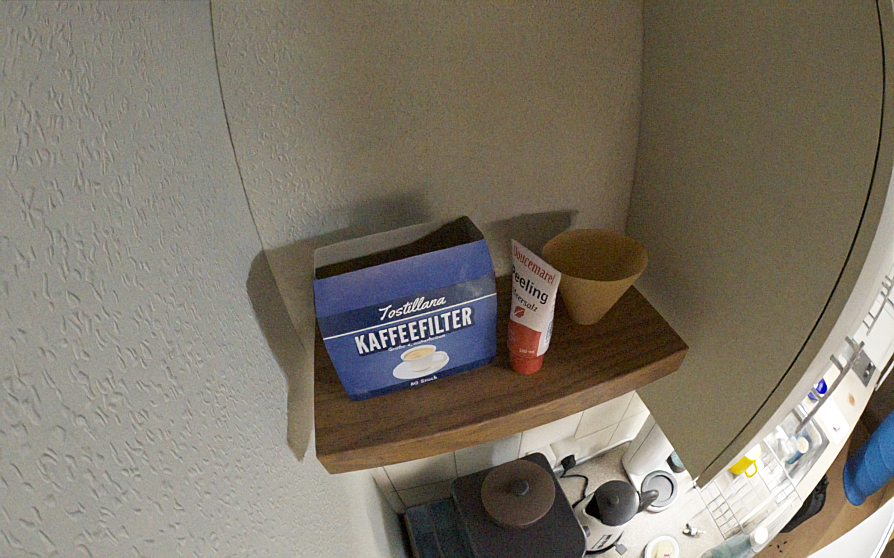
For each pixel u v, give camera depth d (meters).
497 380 0.344
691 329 0.385
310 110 0.304
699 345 0.372
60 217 0.075
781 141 0.202
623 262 0.382
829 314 0.182
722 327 0.330
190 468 0.142
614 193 0.451
